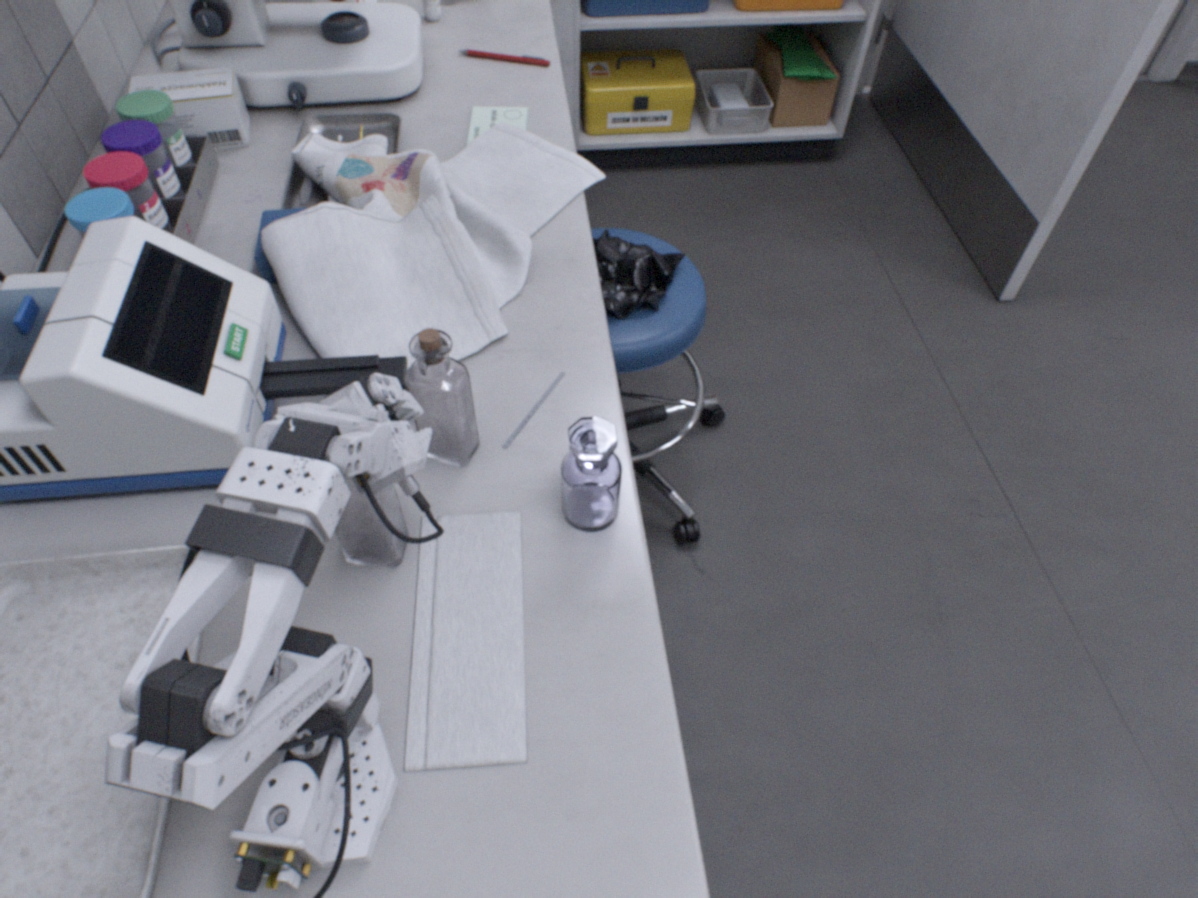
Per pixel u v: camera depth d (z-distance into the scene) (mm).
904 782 1430
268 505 401
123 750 349
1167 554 1740
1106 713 1517
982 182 2276
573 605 642
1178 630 1628
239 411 663
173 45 1211
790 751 1460
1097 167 2681
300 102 1061
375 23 1151
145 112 903
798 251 2372
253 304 737
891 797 1414
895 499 1816
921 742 1475
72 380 585
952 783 1431
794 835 1372
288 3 1185
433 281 849
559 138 1073
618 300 1387
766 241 2399
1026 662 1577
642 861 527
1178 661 1586
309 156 967
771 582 1677
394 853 528
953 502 1814
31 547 666
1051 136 1980
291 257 825
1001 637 1610
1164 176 2654
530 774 560
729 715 1499
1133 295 2275
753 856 1350
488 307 839
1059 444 1927
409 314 823
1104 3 1780
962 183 2375
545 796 551
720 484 1833
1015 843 1372
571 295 876
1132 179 2640
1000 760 1458
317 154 966
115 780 351
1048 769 1450
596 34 2668
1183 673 1571
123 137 870
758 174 2619
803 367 2072
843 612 1637
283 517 398
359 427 454
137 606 633
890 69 2758
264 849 470
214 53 1085
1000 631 1618
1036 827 1389
